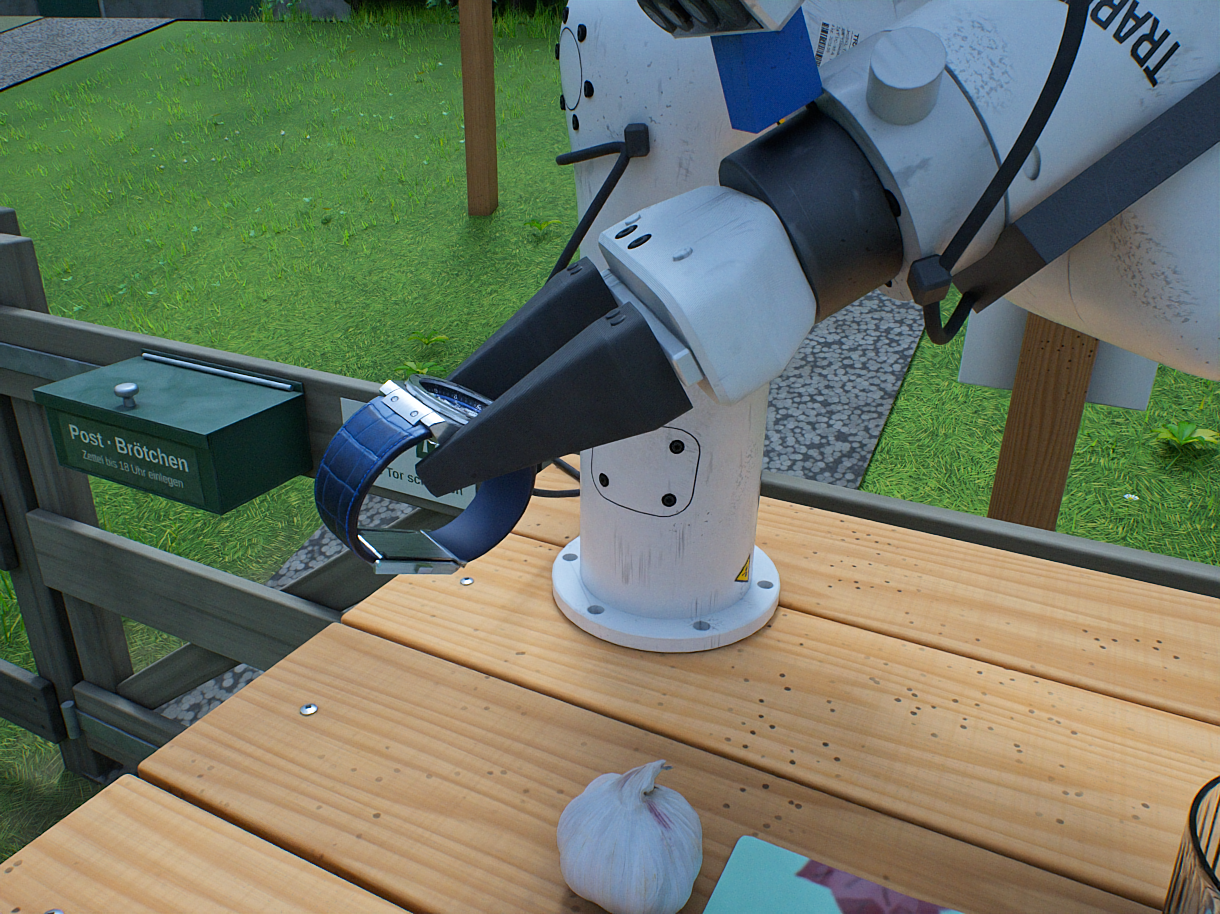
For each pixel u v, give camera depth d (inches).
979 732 16.33
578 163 16.26
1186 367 11.56
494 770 15.32
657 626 18.43
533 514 23.56
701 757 15.67
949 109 9.83
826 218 10.22
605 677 17.59
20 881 13.20
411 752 15.68
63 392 37.32
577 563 20.60
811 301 10.46
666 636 18.15
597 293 12.08
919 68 9.33
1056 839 14.16
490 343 12.14
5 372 47.35
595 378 9.83
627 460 17.53
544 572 21.01
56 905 12.84
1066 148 10.11
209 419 34.94
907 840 14.10
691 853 12.44
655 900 12.02
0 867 13.41
